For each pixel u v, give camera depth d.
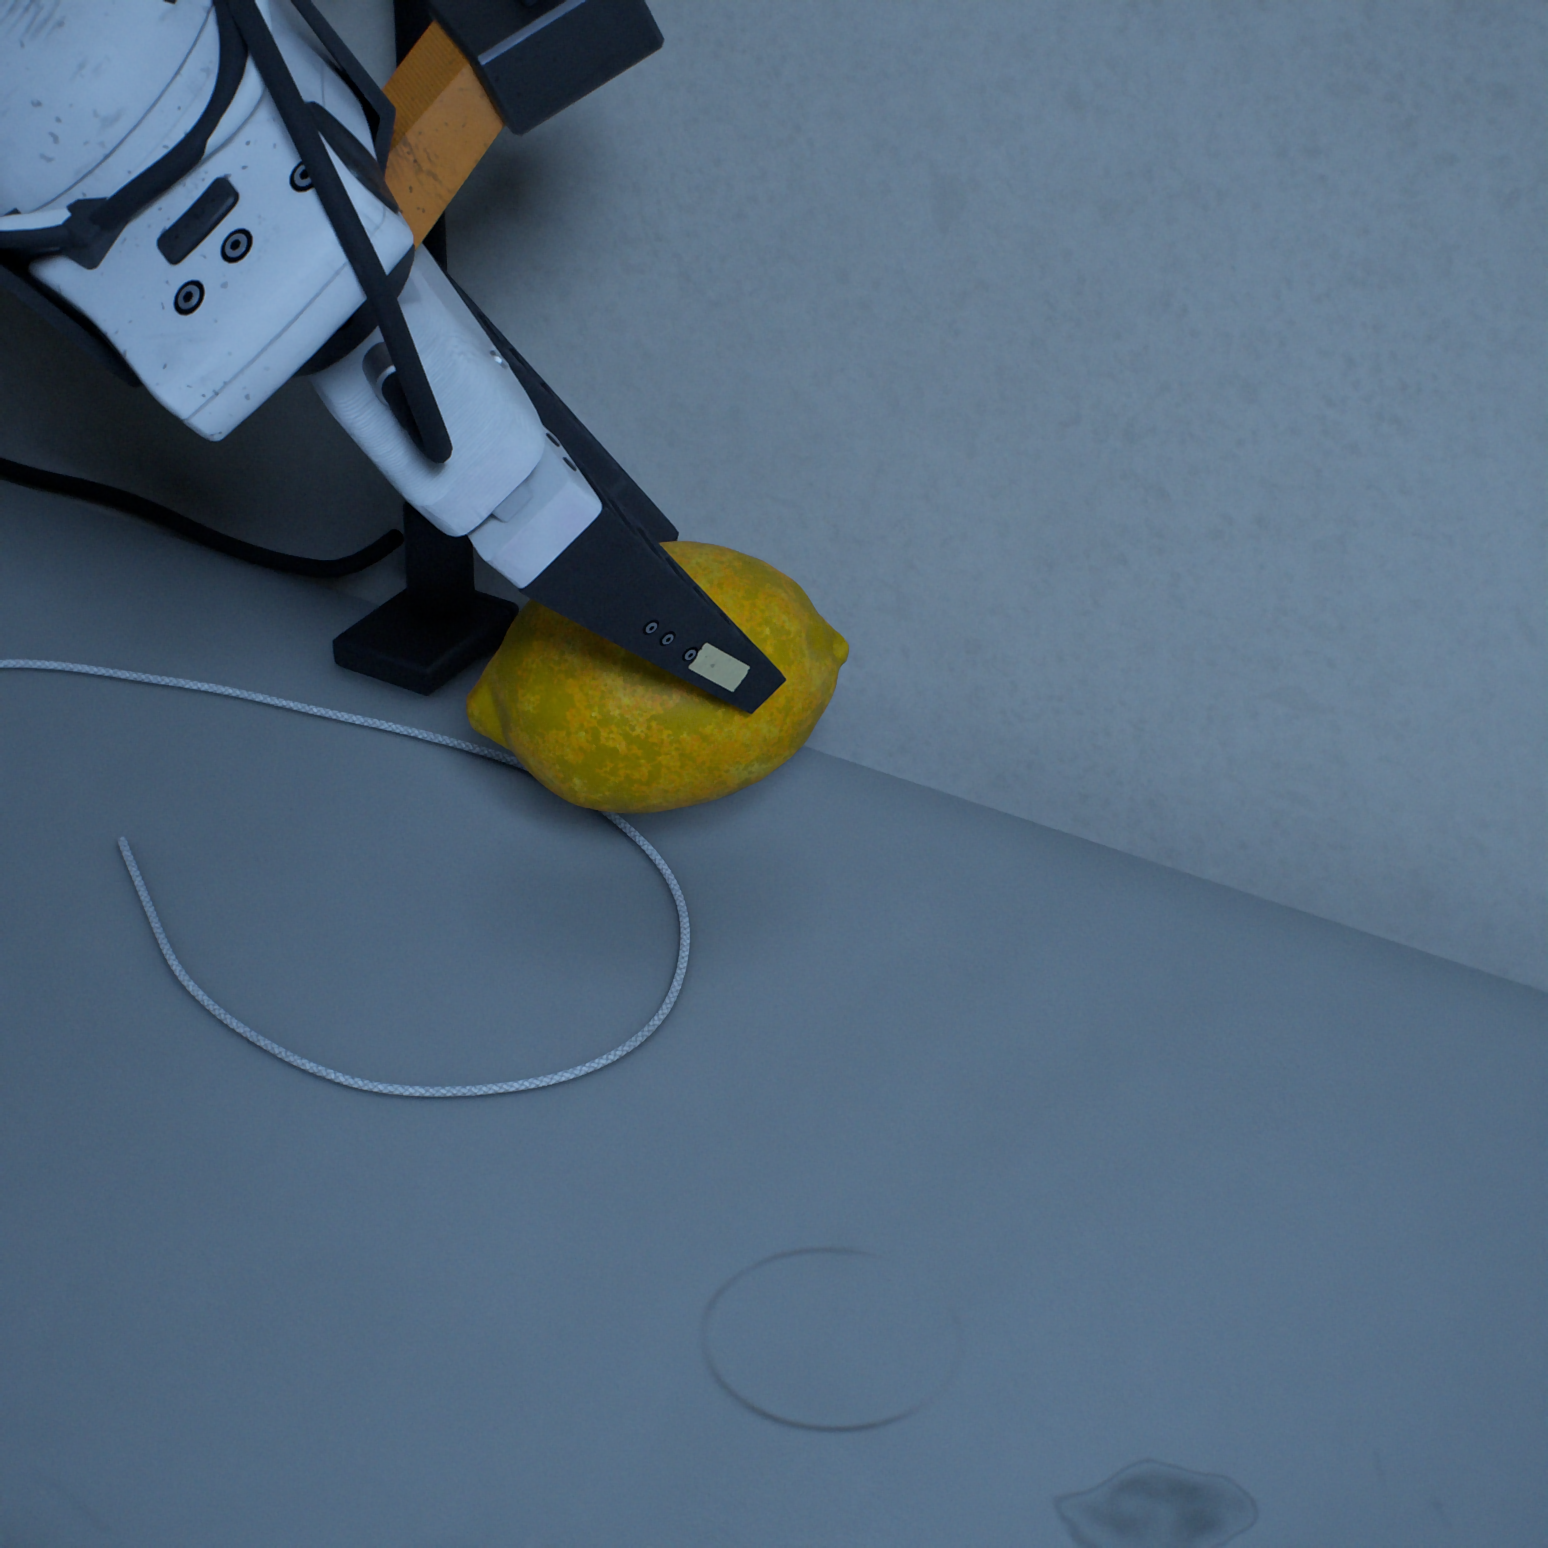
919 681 0.947
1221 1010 0.841
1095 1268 0.752
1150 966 0.857
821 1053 0.821
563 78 0.710
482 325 0.805
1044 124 0.834
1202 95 0.806
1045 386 0.873
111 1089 0.801
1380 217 0.796
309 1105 0.798
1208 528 0.867
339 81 0.685
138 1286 0.739
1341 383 0.824
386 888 0.881
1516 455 0.808
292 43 0.674
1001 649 0.925
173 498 1.082
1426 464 0.823
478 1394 0.711
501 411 0.697
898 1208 0.769
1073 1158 0.787
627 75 0.897
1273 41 0.788
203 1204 0.764
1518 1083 0.817
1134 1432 0.705
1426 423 0.817
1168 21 0.801
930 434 0.902
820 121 0.870
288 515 1.057
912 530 0.922
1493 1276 0.753
